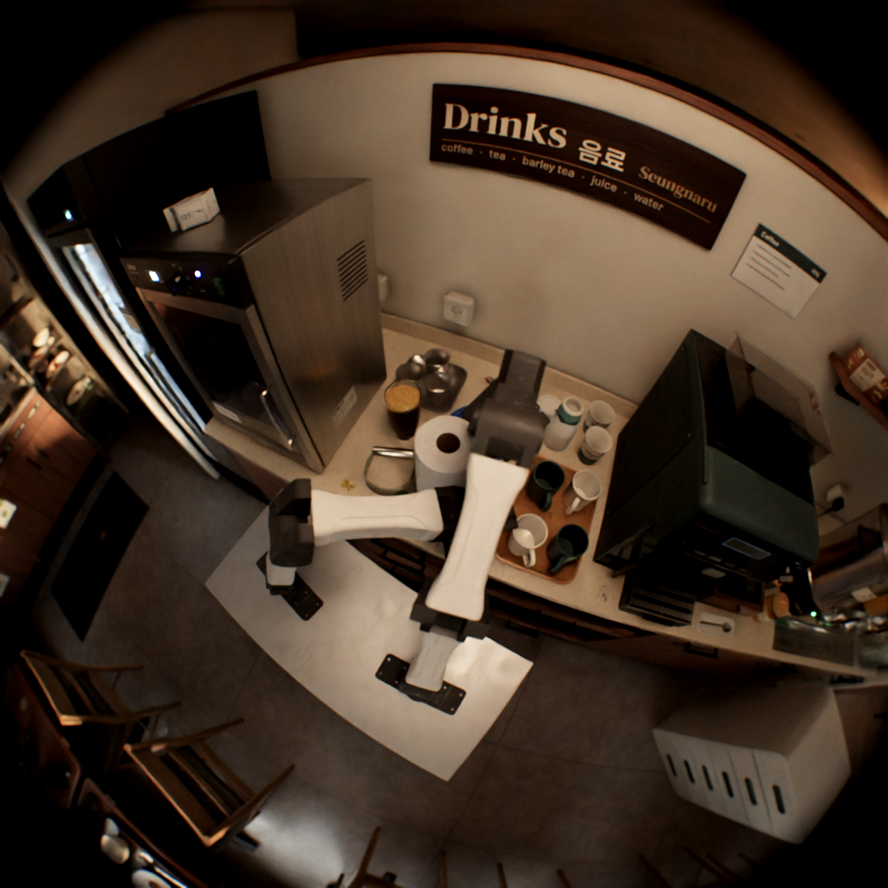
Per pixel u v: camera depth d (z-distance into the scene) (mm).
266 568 645
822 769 364
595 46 1027
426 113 518
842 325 417
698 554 476
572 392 1044
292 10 566
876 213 826
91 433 1726
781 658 606
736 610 641
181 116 359
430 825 950
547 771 1114
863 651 543
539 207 639
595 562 776
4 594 836
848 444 595
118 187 341
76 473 1433
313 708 1231
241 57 600
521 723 1255
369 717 614
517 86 412
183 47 393
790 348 556
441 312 1022
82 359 1328
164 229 452
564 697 1320
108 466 1734
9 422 859
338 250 545
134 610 1301
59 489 1303
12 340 923
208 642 1312
